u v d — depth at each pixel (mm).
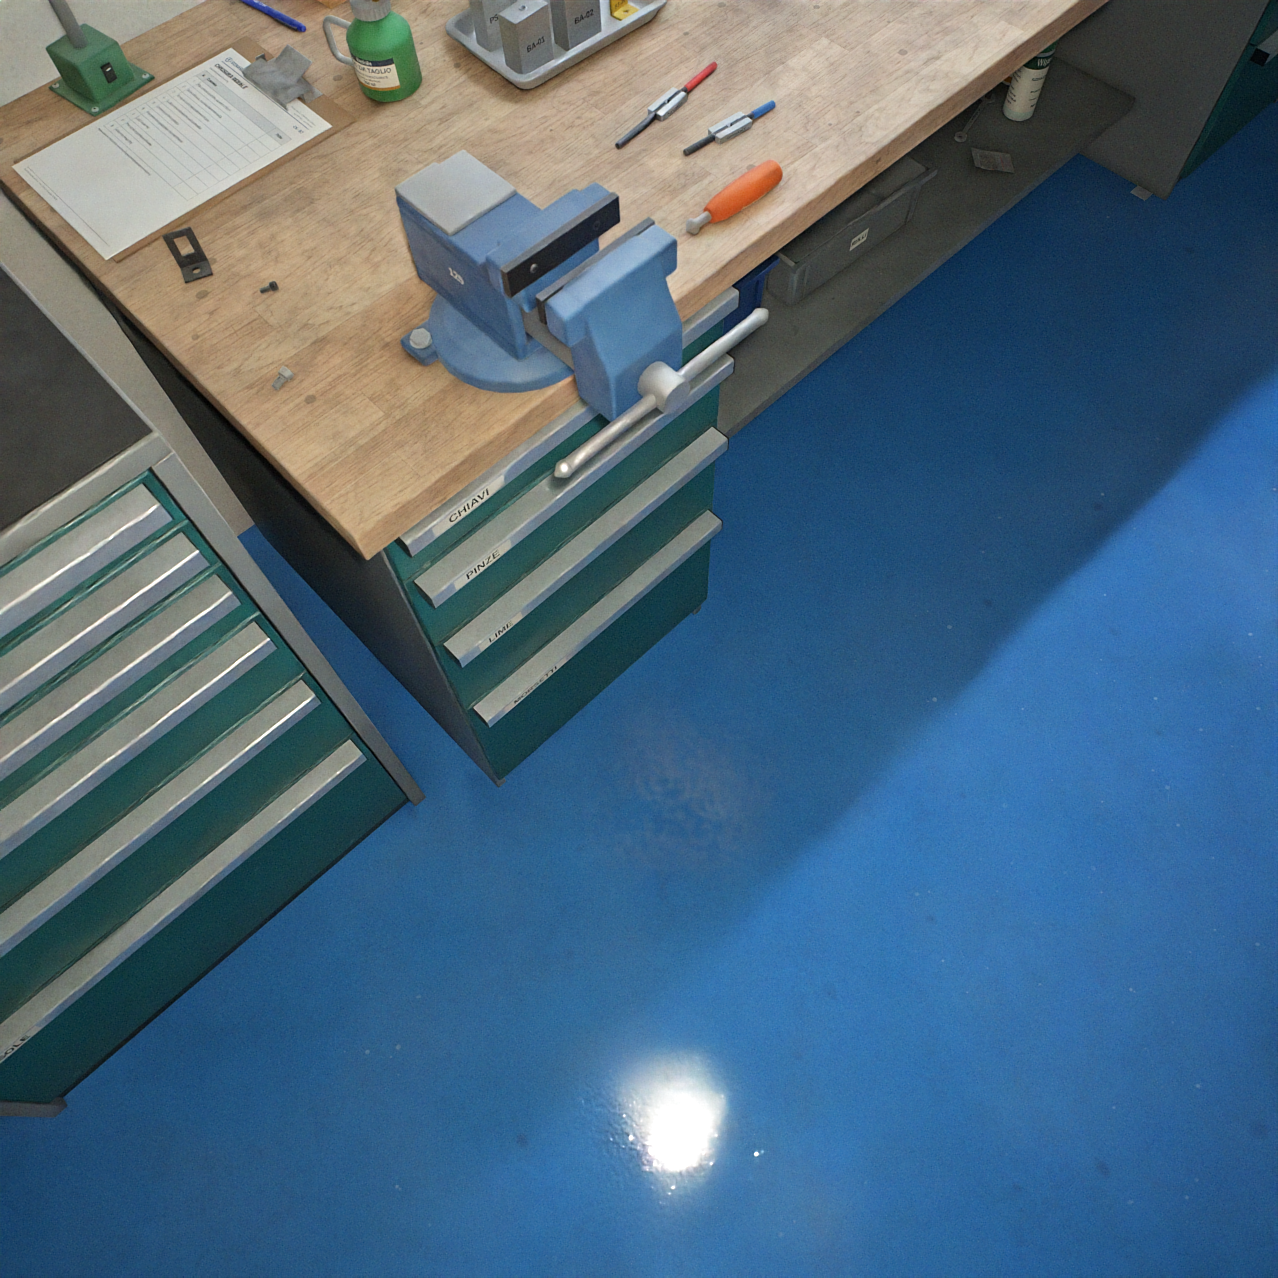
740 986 1563
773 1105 1486
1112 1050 1505
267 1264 1413
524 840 1680
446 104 1163
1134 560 1889
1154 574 1874
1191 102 2138
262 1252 1420
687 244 1047
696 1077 1506
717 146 1115
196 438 1743
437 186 911
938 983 1556
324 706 1292
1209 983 1544
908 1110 1477
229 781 1248
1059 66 2276
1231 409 2043
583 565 1281
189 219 1085
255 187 1108
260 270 1049
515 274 807
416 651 1338
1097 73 2247
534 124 1142
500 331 934
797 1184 1438
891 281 1990
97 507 836
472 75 1186
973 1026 1527
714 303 1104
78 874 1114
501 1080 1513
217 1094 1516
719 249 1042
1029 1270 1382
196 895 1314
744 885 1634
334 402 965
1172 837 1649
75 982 1258
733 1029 1535
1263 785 1684
